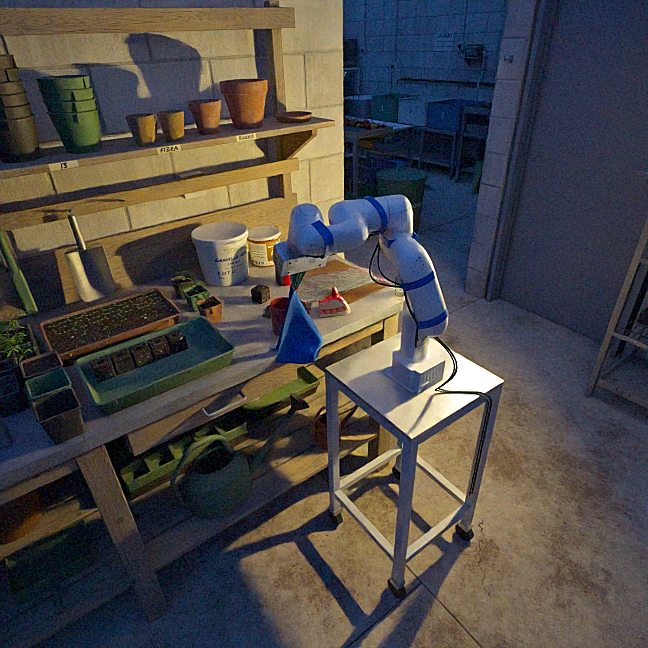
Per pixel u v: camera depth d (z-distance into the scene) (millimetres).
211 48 1598
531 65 2524
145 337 1347
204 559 1745
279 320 1384
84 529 1560
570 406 2378
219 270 1678
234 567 1715
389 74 7013
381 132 4242
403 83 6863
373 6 6827
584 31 2353
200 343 1393
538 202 2852
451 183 5884
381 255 4063
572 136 2566
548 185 2766
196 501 1568
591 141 2497
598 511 1863
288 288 1688
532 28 2475
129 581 1442
